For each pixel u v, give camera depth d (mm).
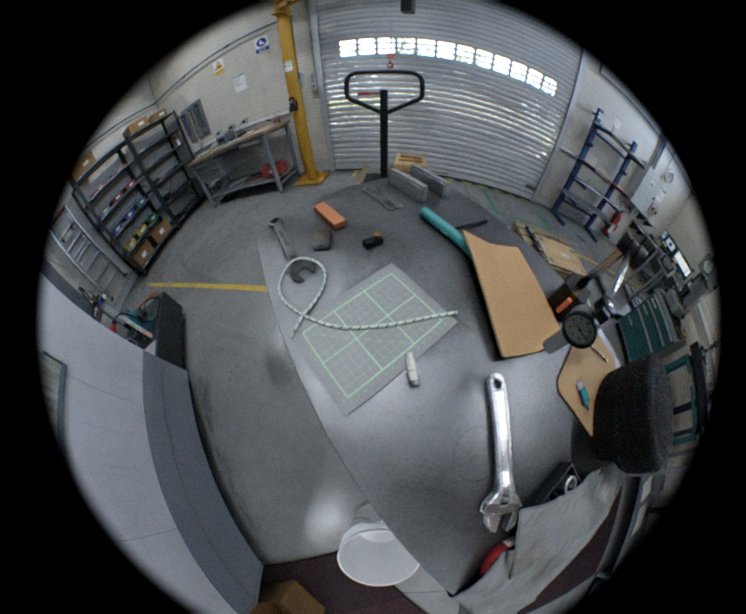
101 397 236
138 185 1082
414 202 389
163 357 822
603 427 145
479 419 198
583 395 185
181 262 1642
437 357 234
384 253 313
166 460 447
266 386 1044
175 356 953
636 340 846
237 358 1119
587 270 1506
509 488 146
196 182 2246
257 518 667
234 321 1245
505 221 1771
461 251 317
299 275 287
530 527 109
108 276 1082
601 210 1634
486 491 158
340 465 860
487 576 84
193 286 1435
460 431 194
